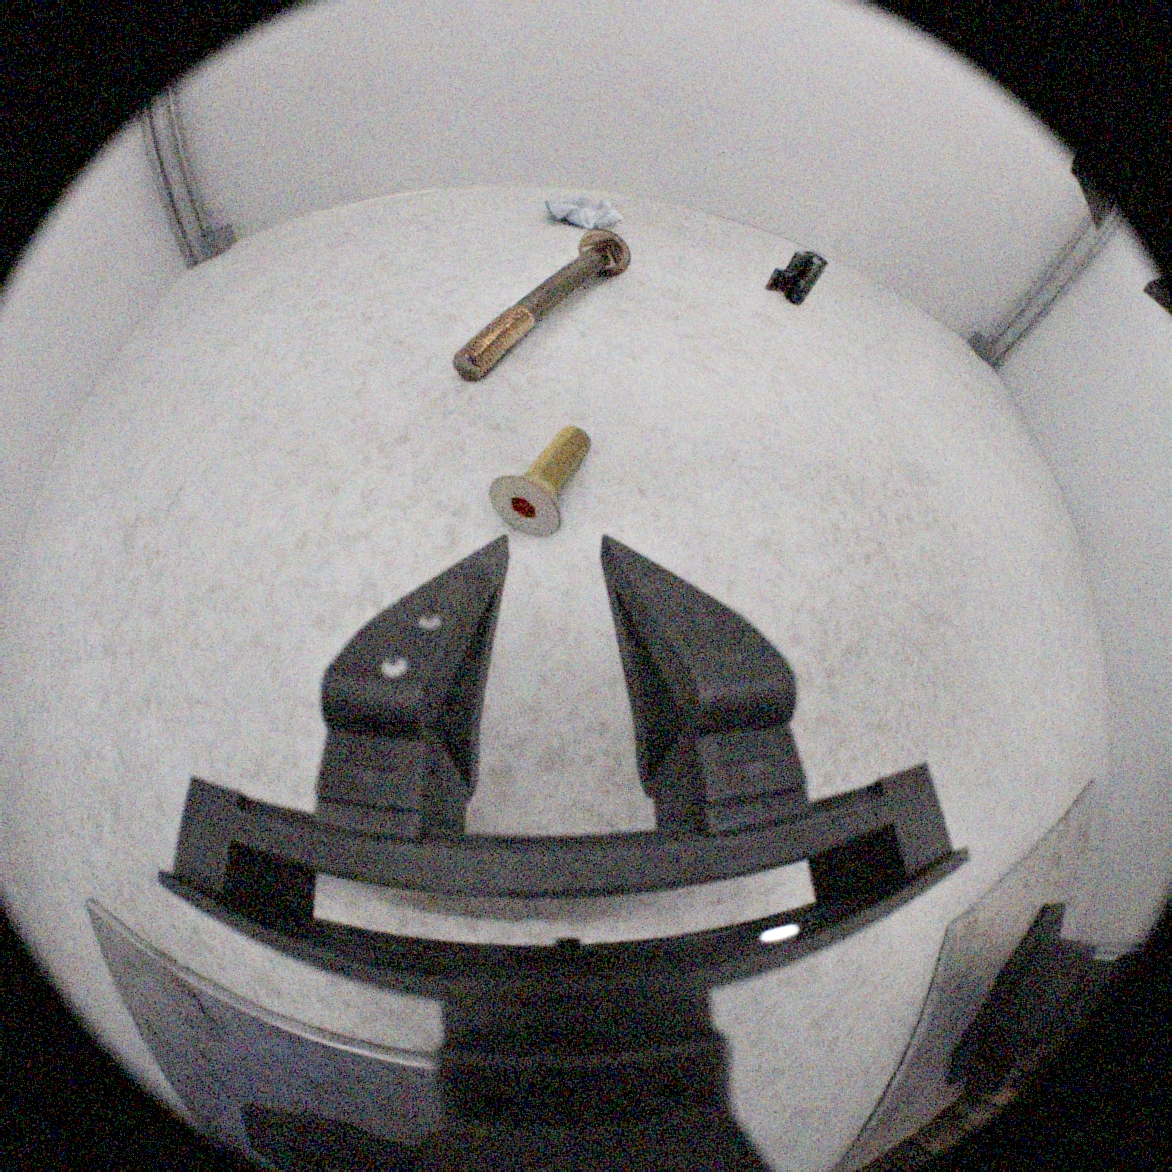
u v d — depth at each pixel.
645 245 0.279
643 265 0.262
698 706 0.065
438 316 0.212
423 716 0.062
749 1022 0.108
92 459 0.147
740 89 0.164
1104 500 0.237
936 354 0.333
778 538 0.187
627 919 0.126
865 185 0.242
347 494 0.166
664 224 0.308
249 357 0.189
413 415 0.184
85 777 0.089
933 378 0.299
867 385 0.254
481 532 0.168
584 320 0.223
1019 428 0.346
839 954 0.122
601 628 0.162
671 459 0.193
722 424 0.207
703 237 0.309
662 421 0.201
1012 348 0.351
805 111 0.168
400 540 0.162
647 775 0.099
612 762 0.146
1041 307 0.236
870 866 0.057
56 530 0.124
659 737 0.099
